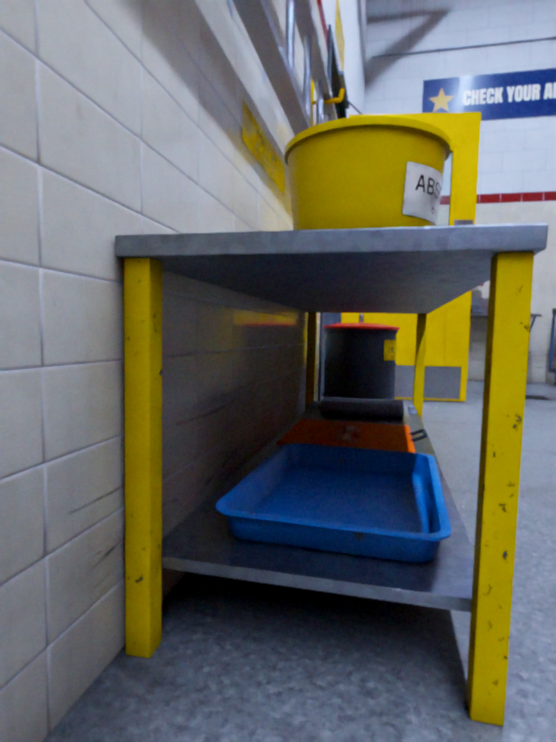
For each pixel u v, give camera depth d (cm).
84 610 62.5
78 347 59.2
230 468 120.2
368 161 64.8
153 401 68.3
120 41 65.6
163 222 79.7
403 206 66.3
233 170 113.2
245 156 121.8
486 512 58.0
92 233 61.0
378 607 84.9
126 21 66.5
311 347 218.8
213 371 105.6
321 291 111.9
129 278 66.4
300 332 208.1
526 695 64.7
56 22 53.1
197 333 96.0
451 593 64.3
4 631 49.2
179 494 90.4
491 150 525.7
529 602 87.6
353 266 69.9
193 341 94.0
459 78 527.5
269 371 156.0
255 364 139.4
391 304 152.5
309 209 70.2
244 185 122.1
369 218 66.1
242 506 88.0
